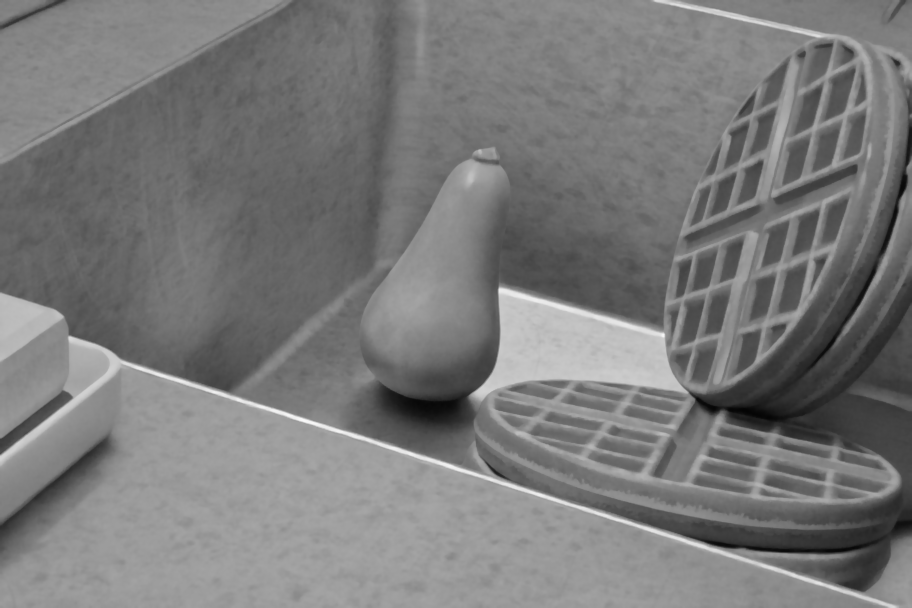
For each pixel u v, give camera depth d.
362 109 0.910
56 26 0.756
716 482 0.657
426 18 0.918
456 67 0.923
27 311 0.462
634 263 0.923
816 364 0.733
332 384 0.857
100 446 0.478
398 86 0.931
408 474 0.480
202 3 0.800
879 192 0.710
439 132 0.940
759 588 0.450
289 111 0.833
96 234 0.698
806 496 0.653
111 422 0.475
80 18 0.768
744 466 0.683
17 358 0.448
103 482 0.463
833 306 0.714
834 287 0.712
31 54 0.725
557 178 0.923
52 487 0.459
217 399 0.504
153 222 0.737
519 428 0.683
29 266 0.659
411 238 0.968
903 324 0.878
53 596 0.420
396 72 0.927
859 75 0.745
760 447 0.722
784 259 0.751
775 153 0.804
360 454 0.486
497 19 0.904
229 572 0.435
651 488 0.639
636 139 0.898
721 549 0.463
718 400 0.775
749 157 0.826
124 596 0.423
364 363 0.877
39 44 0.736
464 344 0.816
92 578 0.427
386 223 0.960
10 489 0.435
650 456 0.674
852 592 0.452
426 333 0.811
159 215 0.740
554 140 0.916
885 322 0.715
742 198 0.820
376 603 0.429
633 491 0.641
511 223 0.943
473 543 0.455
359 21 0.884
